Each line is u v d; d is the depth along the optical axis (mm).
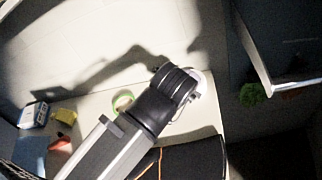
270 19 489
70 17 503
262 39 557
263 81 338
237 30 477
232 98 866
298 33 515
